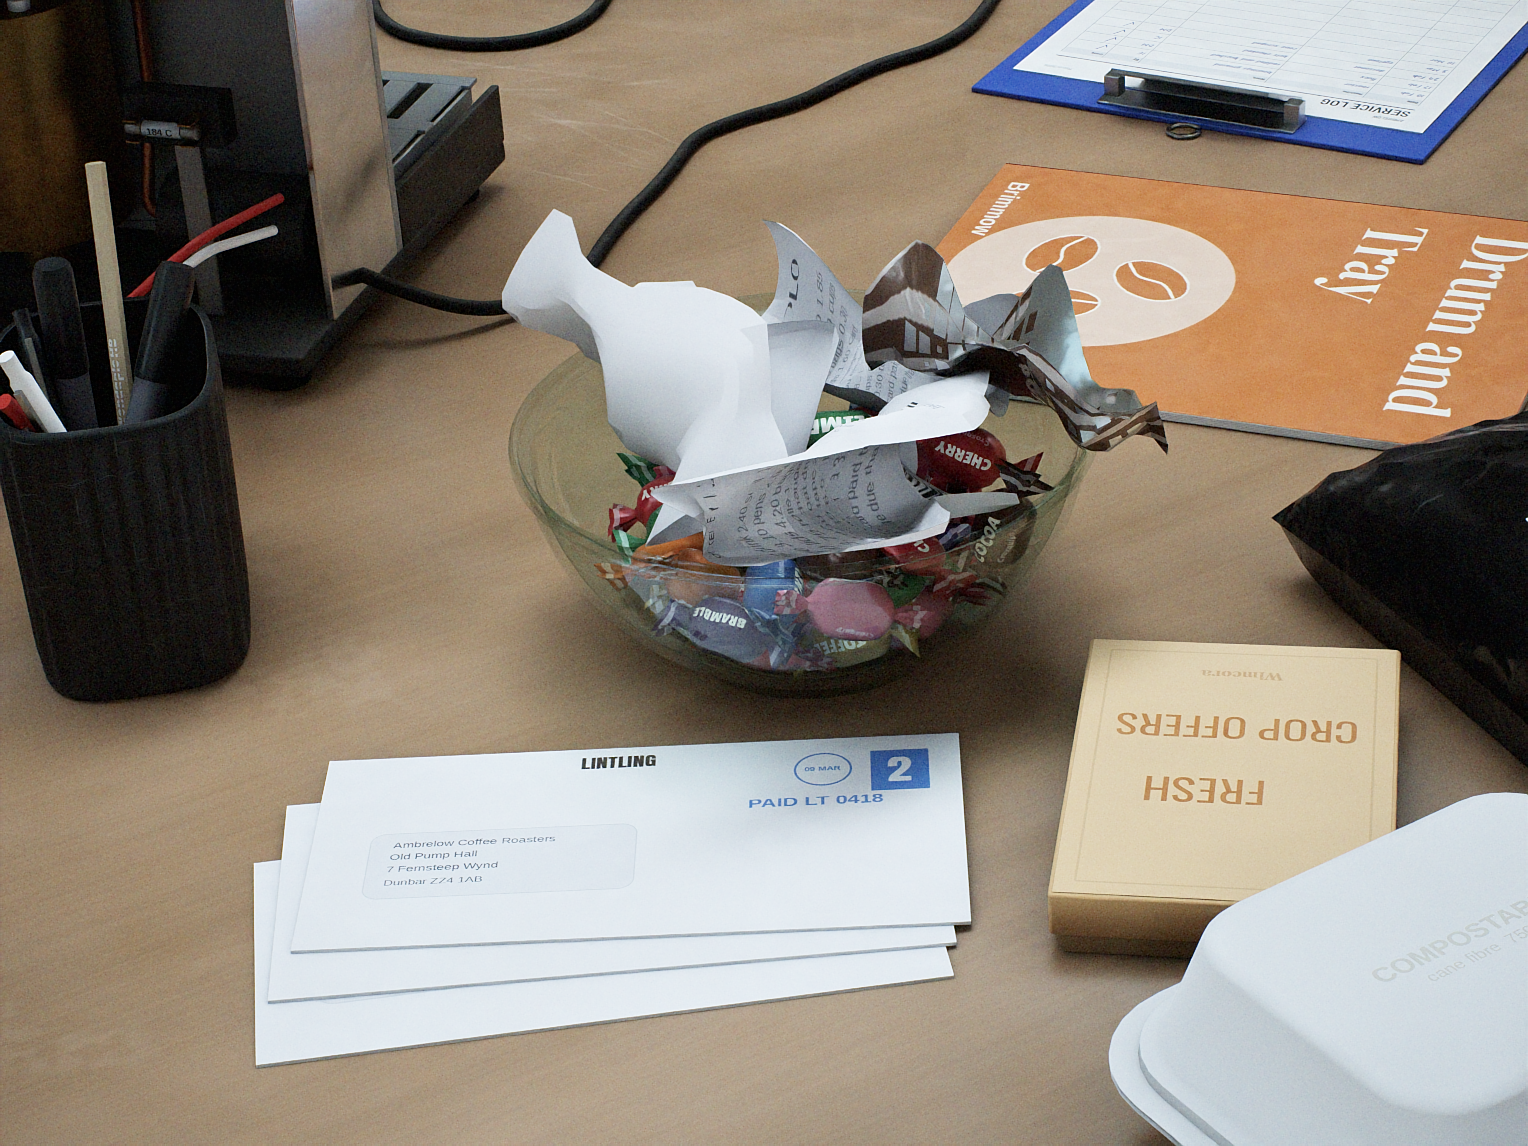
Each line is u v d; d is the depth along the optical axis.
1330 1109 0.952
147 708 1.291
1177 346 1.473
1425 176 1.612
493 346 1.524
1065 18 1.792
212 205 1.492
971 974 1.125
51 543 1.259
